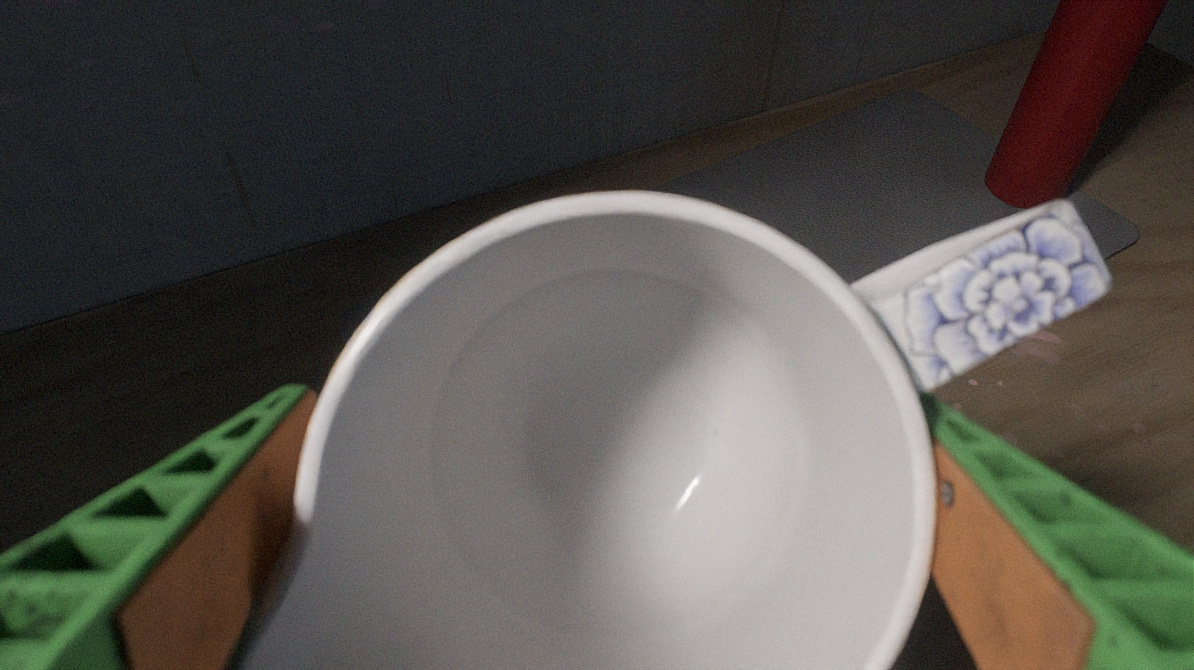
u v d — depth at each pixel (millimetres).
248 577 108
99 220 494
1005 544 94
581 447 184
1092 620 79
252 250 555
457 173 588
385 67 511
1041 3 753
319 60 489
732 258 124
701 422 184
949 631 389
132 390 483
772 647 134
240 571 105
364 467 124
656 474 184
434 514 158
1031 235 118
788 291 122
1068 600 82
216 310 526
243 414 121
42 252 492
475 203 599
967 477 105
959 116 670
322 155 531
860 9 657
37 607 83
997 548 96
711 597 164
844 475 136
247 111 490
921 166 625
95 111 452
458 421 170
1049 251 118
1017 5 740
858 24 667
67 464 448
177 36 446
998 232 135
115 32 431
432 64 523
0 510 429
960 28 726
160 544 89
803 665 124
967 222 582
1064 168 563
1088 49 504
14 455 452
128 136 469
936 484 113
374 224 585
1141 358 503
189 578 92
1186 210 598
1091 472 449
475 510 172
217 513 99
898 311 118
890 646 112
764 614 145
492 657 138
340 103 513
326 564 116
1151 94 700
